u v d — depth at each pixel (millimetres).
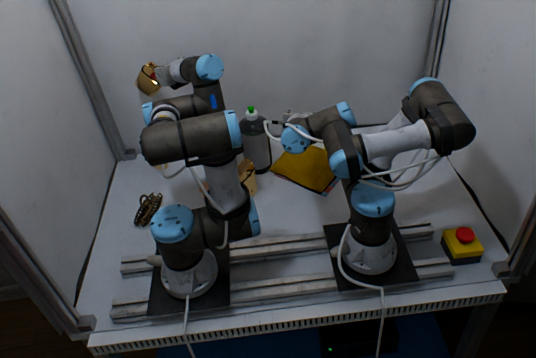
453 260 992
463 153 1197
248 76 1295
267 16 1182
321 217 1154
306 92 1349
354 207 882
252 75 1295
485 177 1106
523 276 1632
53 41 1070
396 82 1354
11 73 870
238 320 946
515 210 991
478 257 993
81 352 1772
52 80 1050
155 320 958
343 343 1391
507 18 920
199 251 919
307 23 1206
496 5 948
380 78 1344
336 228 1066
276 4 1160
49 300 870
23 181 873
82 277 1961
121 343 928
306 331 1546
